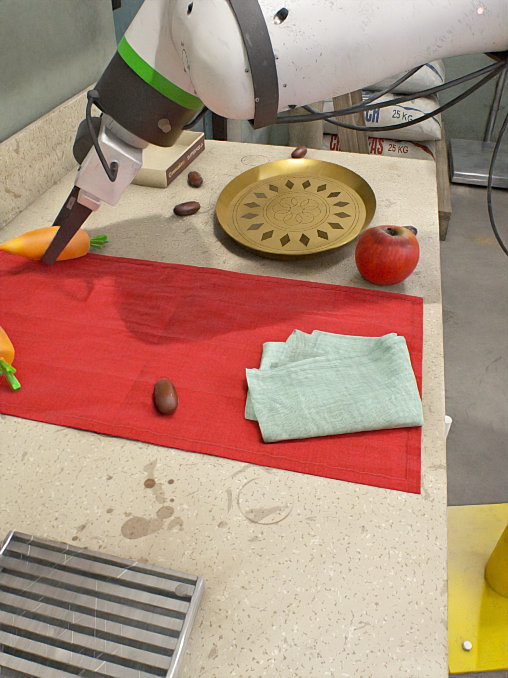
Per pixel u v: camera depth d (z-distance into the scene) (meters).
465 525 1.421
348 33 0.421
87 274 0.693
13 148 0.780
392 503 0.444
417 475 0.463
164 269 0.700
